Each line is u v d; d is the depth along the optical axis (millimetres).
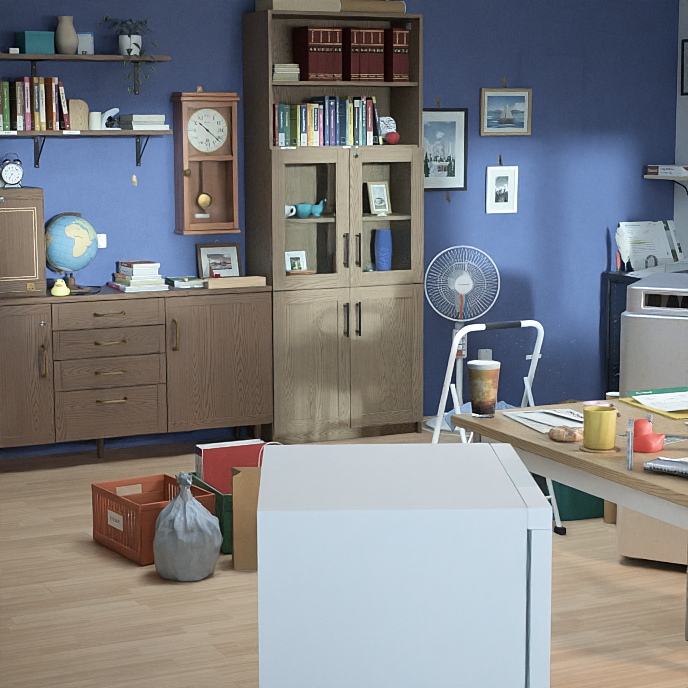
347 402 7501
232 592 5116
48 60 6938
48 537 5805
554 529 5832
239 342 7185
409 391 7648
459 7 7874
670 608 4928
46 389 6824
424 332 8025
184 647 4581
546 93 8155
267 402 7284
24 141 7024
